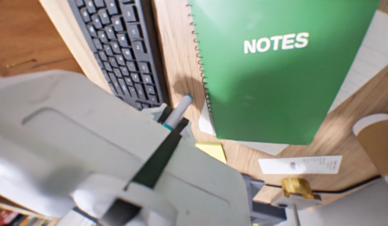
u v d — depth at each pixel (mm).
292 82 119
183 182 81
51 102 61
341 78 103
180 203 69
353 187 223
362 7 72
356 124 143
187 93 199
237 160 283
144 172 58
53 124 57
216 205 83
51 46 784
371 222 208
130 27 131
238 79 134
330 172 218
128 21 128
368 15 73
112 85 213
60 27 186
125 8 120
